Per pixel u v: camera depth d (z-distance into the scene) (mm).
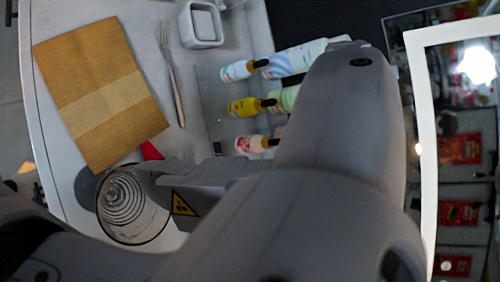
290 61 437
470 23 286
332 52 102
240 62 435
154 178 114
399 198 58
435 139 368
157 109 404
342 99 69
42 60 273
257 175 55
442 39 325
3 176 724
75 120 310
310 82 83
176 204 99
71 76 305
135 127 375
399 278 54
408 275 51
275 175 51
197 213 97
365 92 67
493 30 263
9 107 757
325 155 60
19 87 790
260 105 429
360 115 64
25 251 59
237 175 90
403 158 63
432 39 336
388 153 58
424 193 396
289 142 70
